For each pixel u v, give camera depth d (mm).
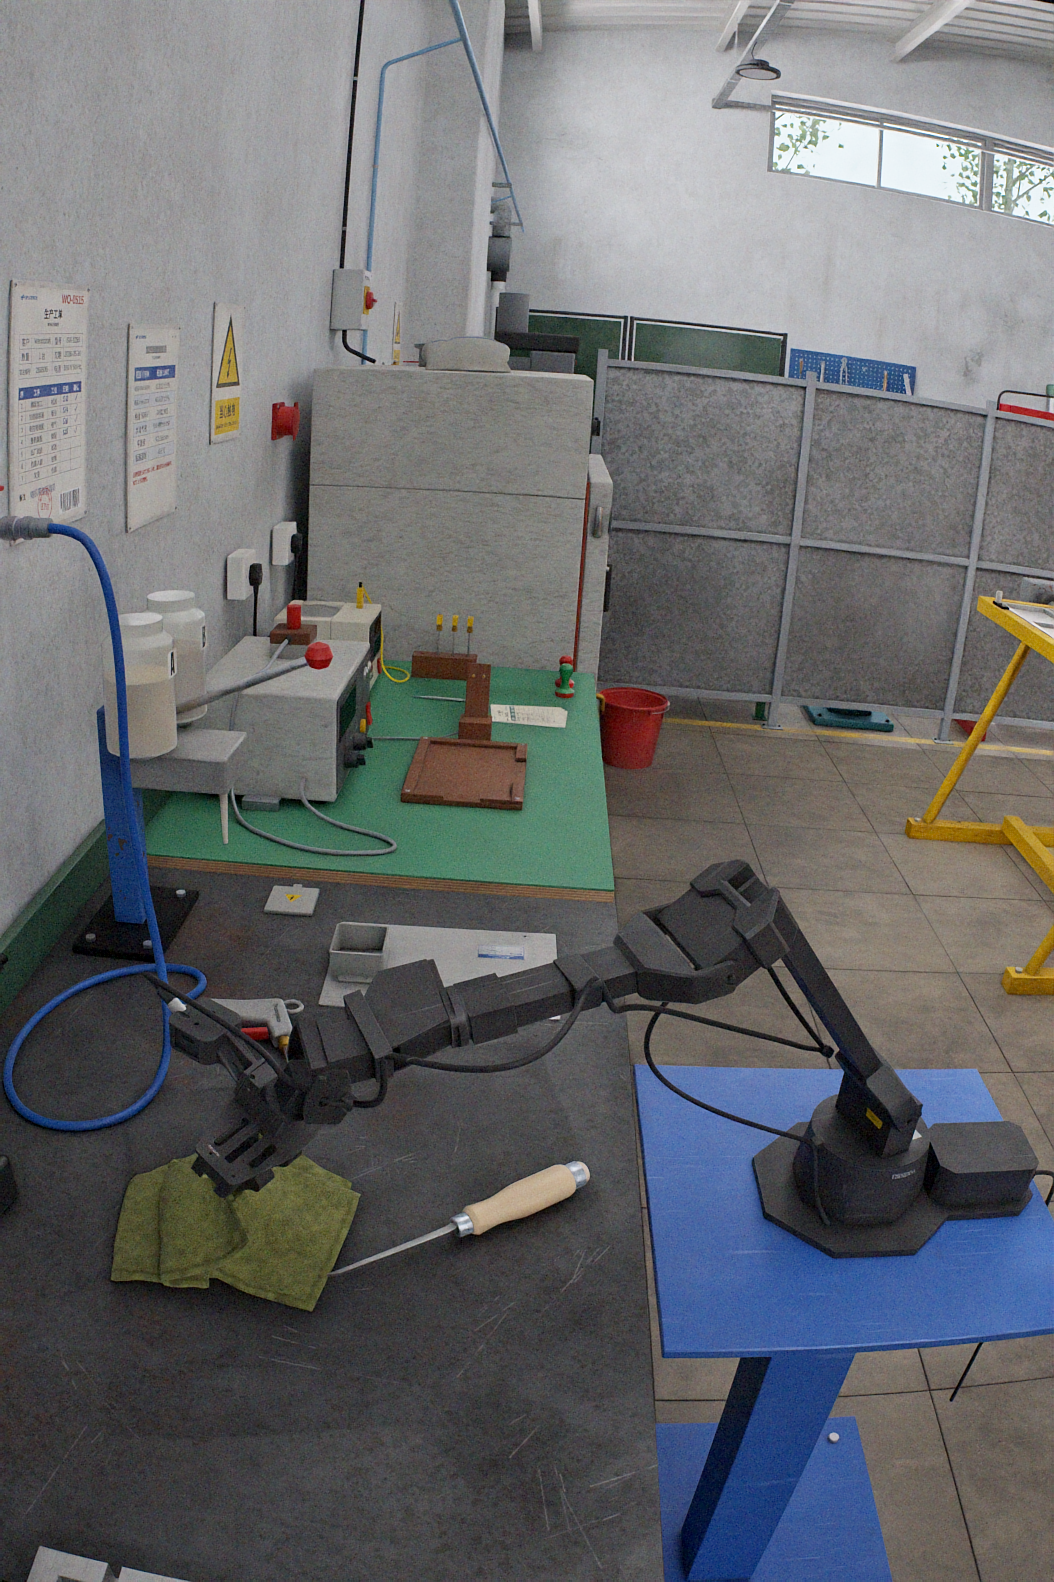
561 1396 770
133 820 1064
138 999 1239
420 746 2034
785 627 4850
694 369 4443
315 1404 743
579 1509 668
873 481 4606
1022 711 4971
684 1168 1084
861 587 4787
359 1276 878
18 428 1139
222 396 1917
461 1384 776
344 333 2840
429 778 1911
